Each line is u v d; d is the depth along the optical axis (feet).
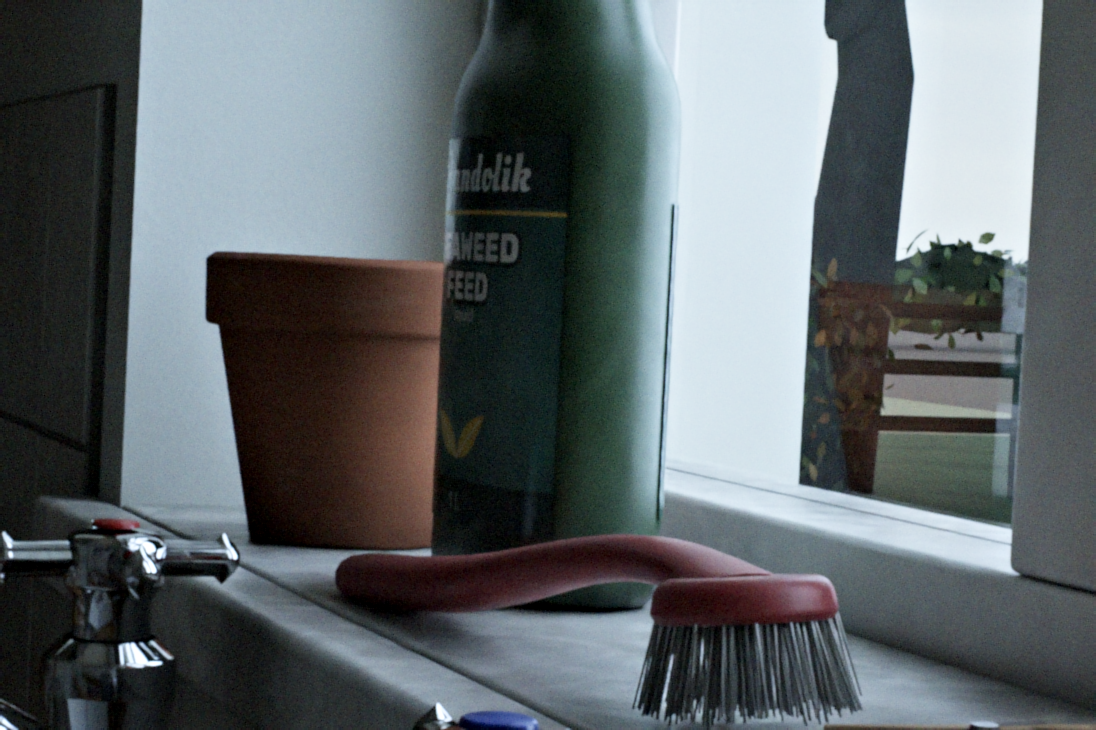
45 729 2.320
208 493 3.391
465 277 2.601
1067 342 2.150
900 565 2.394
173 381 3.365
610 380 2.494
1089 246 2.125
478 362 2.563
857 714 2.008
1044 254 2.187
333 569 2.758
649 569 1.971
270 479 2.951
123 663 2.298
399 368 2.903
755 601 1.841
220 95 3.368
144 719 2.315
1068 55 2.163
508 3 2.581
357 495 2.925
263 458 2.952
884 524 2.614
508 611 2.497
